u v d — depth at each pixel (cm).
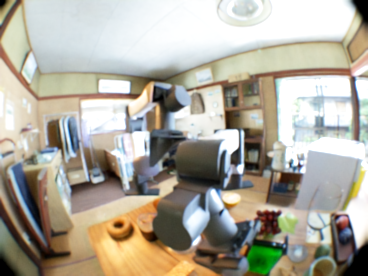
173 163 319.6
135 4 90.5
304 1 41.4
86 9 72.8
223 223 16.2
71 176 182.5
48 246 42.8
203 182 18.1
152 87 37.2
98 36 129.5
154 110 374.9
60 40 100.3
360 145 26.3
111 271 18.5
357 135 68.4
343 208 22.0
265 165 217.2
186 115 348.9
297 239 19.4
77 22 85.7
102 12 87.7
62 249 54.3
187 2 96.5
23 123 90.2
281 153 114.5
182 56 242.0
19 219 32.2
